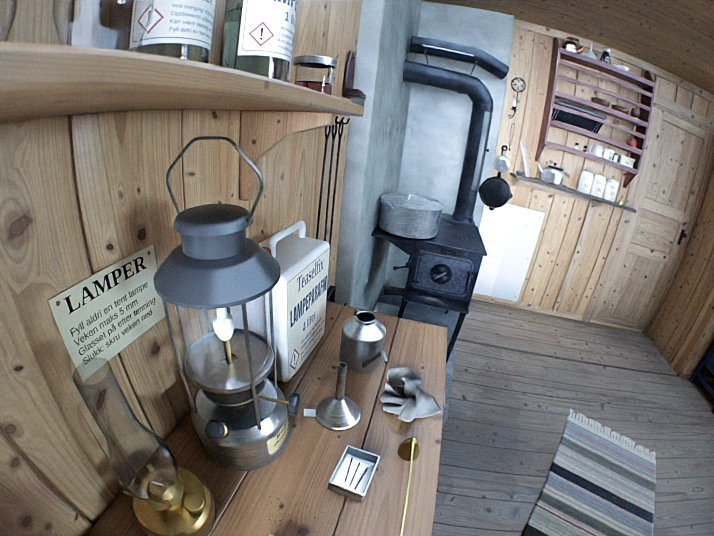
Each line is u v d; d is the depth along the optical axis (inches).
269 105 12.30
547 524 34.63
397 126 66.58
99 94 4.17
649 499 34.27
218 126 17.06
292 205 30.79
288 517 13.70
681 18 30.49
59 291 9.22
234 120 18.40
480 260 58.11
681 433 46.60
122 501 11.92
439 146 82.54
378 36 36.10
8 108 3.21
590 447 47.53
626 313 88.57
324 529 13.34
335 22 28.56
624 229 77.65
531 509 37.71
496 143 77.99
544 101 71.75
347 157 44.35
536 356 75.05
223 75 6.71
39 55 2.48
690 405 54.18
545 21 58.90
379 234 59.20
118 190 11.39
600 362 72.94
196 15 7.95
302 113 17.83
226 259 11.92
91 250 10.76
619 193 74.76
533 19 60.20
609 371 69.29
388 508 14.79
